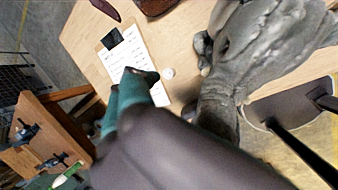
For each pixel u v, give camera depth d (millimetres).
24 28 1304
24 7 1165
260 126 757
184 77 304
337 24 62
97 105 1198
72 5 1001
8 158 894
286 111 667
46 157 893
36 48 1396
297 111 649
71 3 995
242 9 79
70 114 1452
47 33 1233
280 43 62
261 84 81
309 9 57
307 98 605
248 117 754
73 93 772
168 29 263
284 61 64
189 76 299
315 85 568
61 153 722
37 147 846
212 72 101
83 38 338
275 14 59
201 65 247
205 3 222
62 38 361
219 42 105
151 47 293
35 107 543
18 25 1311
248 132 1068
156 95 348
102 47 330
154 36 279
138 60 314
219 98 76
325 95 556
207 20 234
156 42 284
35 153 933
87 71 393
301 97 612
